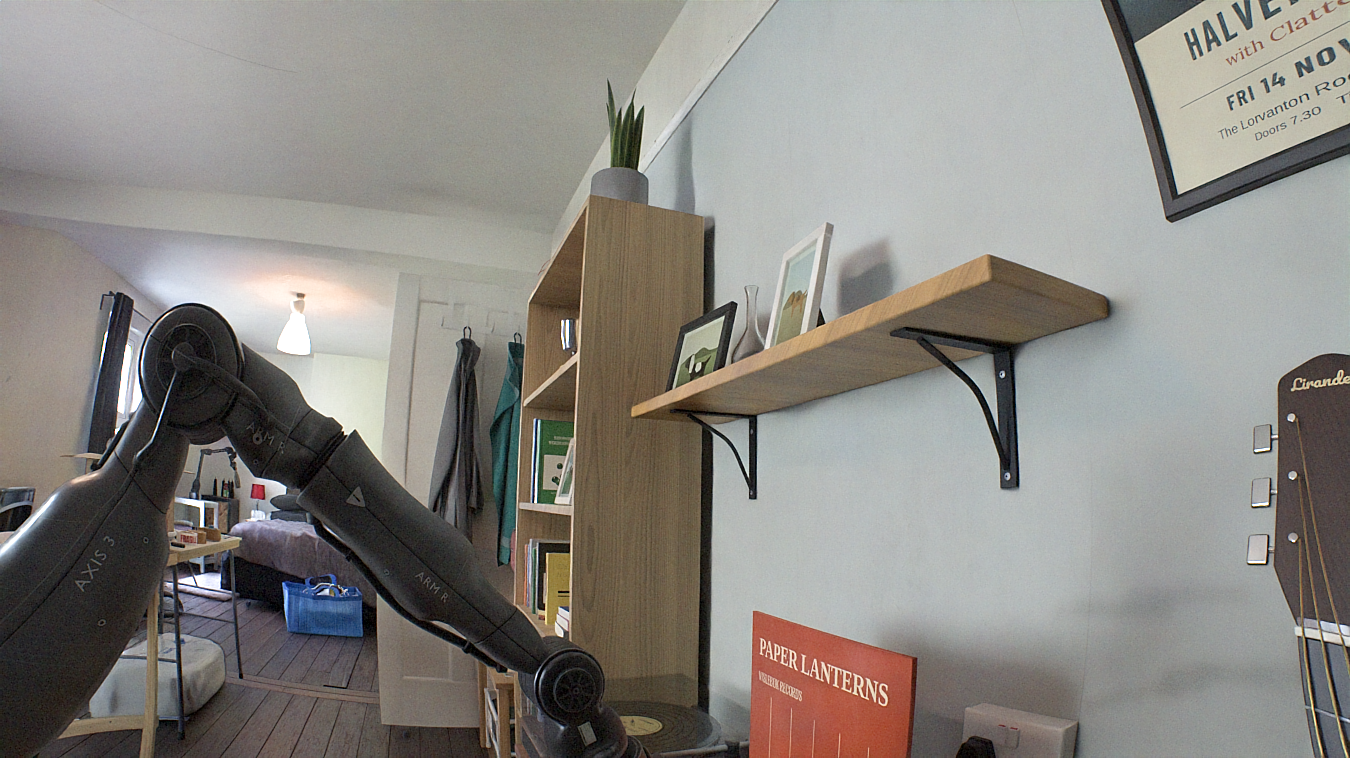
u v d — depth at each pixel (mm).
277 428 313
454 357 2939
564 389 1669
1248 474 383
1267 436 328
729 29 1501
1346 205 327
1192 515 433
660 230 1413
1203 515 421
